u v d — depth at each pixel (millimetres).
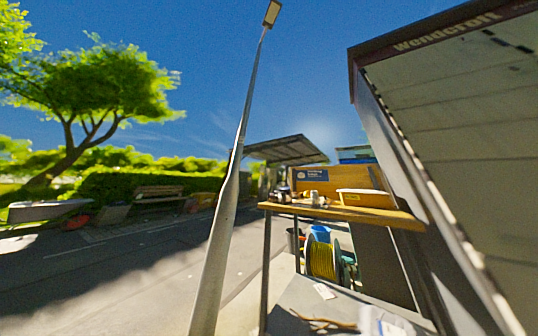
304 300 646
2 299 917
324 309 603
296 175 1190
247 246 1718
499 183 348
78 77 6897
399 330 495
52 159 13020
